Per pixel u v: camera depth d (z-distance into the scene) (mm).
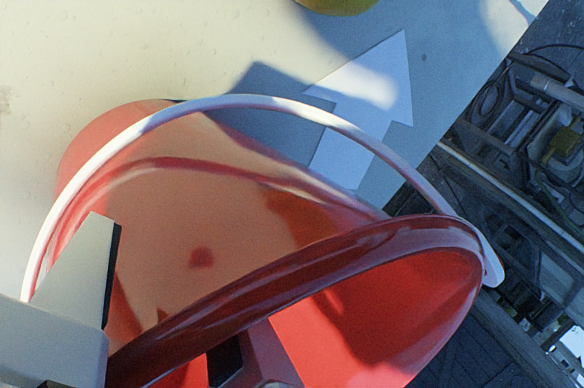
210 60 187
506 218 1618
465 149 1713
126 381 56
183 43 175
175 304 70
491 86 1453
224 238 80
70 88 168
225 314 56
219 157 113
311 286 58
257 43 190
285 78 213
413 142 306
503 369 2955
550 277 1817
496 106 1584
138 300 77
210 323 56
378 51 222
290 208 86
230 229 82
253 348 64
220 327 56
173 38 171
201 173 105
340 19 196
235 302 56
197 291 71
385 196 344
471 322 3283
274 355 66
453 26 229
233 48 187
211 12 168
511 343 2987
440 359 3442
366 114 258
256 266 71
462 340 3315
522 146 1253
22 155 180
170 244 84
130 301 78
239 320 56
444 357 3416
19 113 164
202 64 187
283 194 92
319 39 202
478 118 1607
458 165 1610
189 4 161
